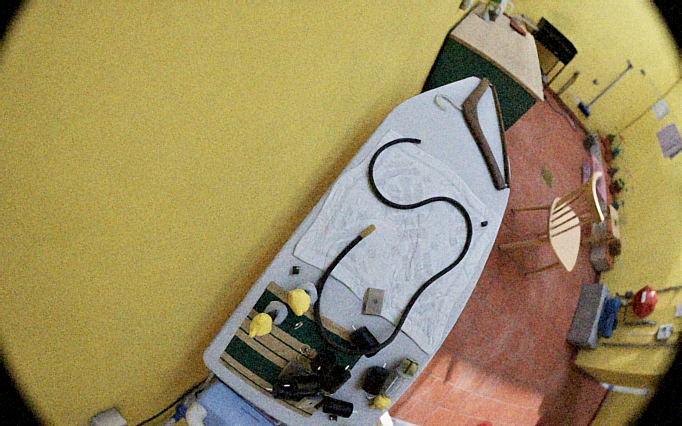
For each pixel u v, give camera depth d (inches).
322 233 15.55
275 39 5.44
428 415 34.71
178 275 8.03
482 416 32.38
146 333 6.96
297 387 10.09
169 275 7.37
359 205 16.27
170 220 6.14
